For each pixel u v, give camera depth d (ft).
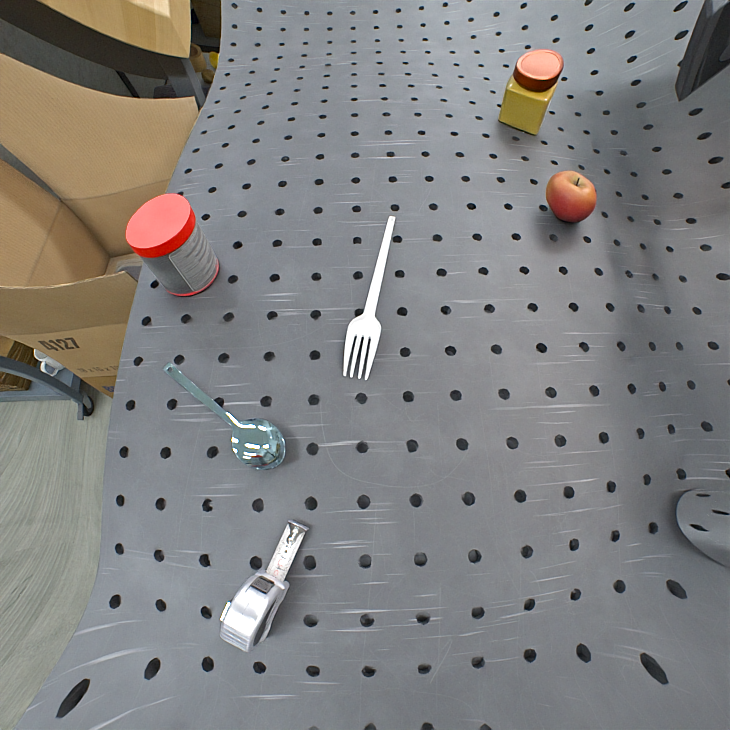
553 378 1.329
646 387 1.311
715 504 1.024
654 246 1.560
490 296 1.453
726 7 1.342
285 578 1.111
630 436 1.247
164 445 1.259
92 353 2.768
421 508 1.179
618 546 1.112
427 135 1.794
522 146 1.778
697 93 1.902
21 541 3.686
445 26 2.281
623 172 1.744
